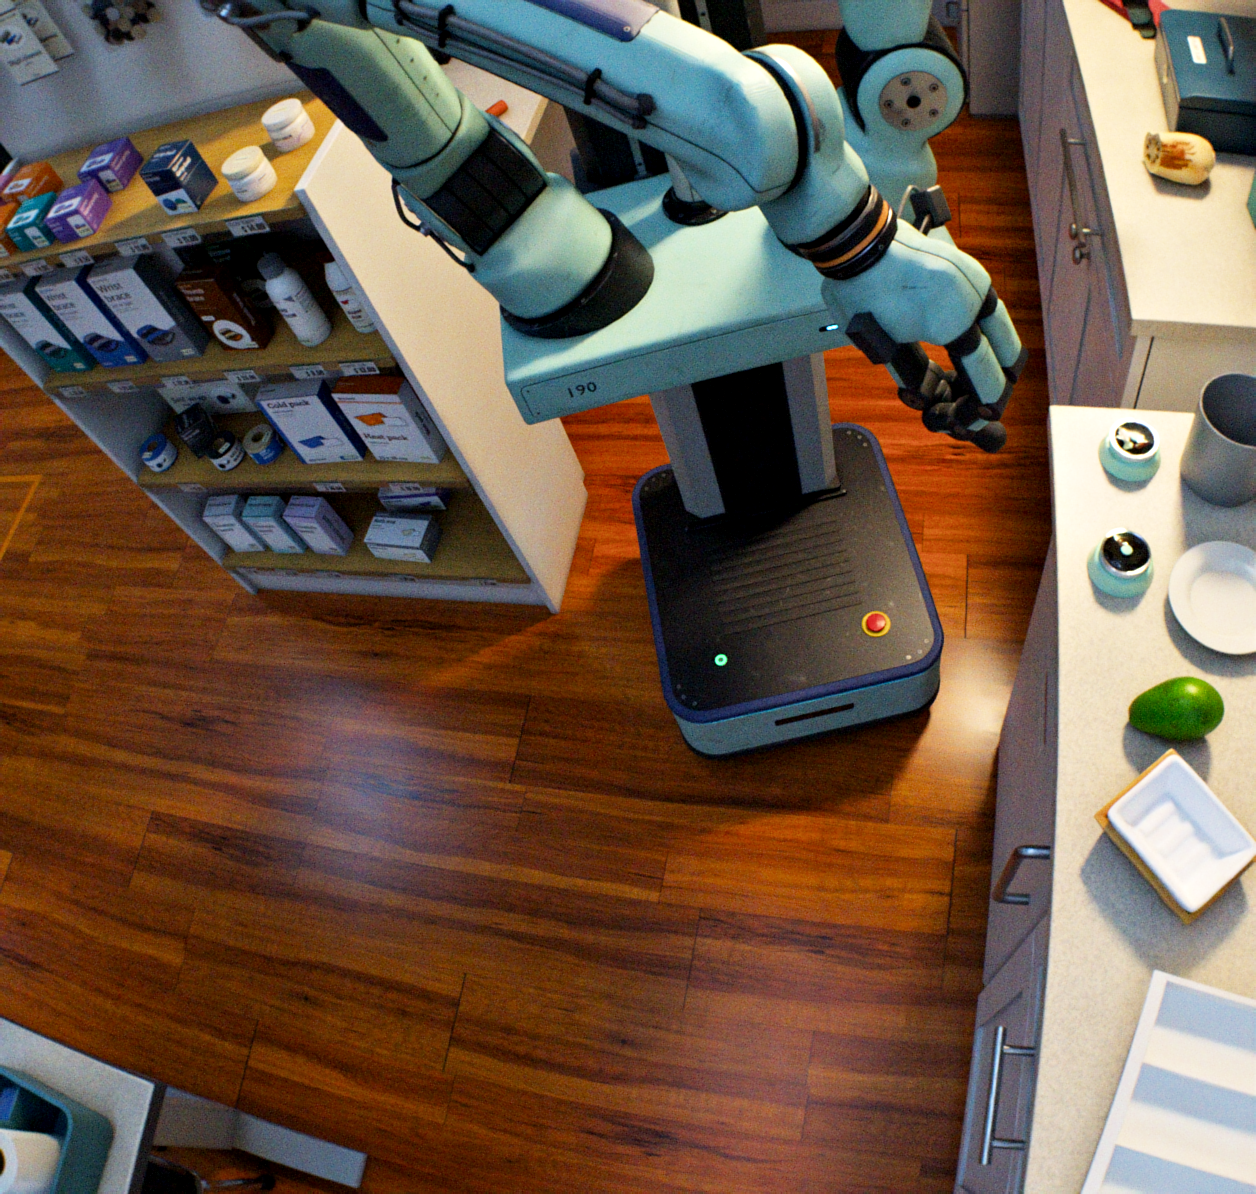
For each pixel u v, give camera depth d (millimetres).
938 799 1732
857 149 916
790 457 1686
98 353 1591
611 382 1060
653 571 1803
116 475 2741
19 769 2300
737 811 1817
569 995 1724
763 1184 1484
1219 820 736
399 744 2062
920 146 904
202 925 1964
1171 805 768
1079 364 1584
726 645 1695
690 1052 1624
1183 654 852
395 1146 1652
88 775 2232
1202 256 1067
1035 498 1971
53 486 2808
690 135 503
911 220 977
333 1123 1697
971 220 2398
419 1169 1622
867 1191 1437
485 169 898
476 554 2049
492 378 1732
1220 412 911
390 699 2121
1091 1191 634
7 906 2108
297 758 2107
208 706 2237
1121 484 952
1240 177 1116
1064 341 1768
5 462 2952
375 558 2112
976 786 1724
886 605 1656
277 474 1830
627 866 1817
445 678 2113
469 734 2033
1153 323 1045
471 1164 1608
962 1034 1524
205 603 2396
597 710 1989
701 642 1710
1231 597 859
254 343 1506
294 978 1860
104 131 1459
